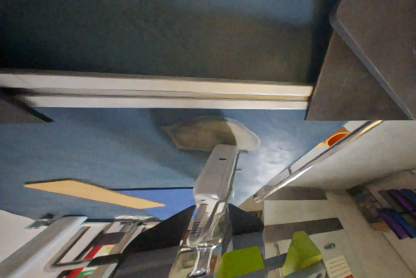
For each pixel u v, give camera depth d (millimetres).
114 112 125
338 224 2187
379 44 76
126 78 82
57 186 208
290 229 1741
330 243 1826
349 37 72
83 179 208
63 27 78
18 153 148
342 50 82
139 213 394
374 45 76
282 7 84
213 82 92
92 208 310
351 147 1557
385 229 2329
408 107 123
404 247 2257
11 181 187
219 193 117
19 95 82
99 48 87
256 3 81
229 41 94
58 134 136
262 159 237
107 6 74
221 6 80
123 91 92
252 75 115
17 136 131
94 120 129
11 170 169
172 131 154
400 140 1588
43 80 77
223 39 93
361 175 2514
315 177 2236
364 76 99
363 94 112
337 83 100
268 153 223
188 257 4697
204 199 120
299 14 88
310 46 104
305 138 203
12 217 407
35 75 75
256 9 83
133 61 96
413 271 2076
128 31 83
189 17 82
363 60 86
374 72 93
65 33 80
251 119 156
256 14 85
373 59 82
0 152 144
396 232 2116
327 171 2086
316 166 1865
